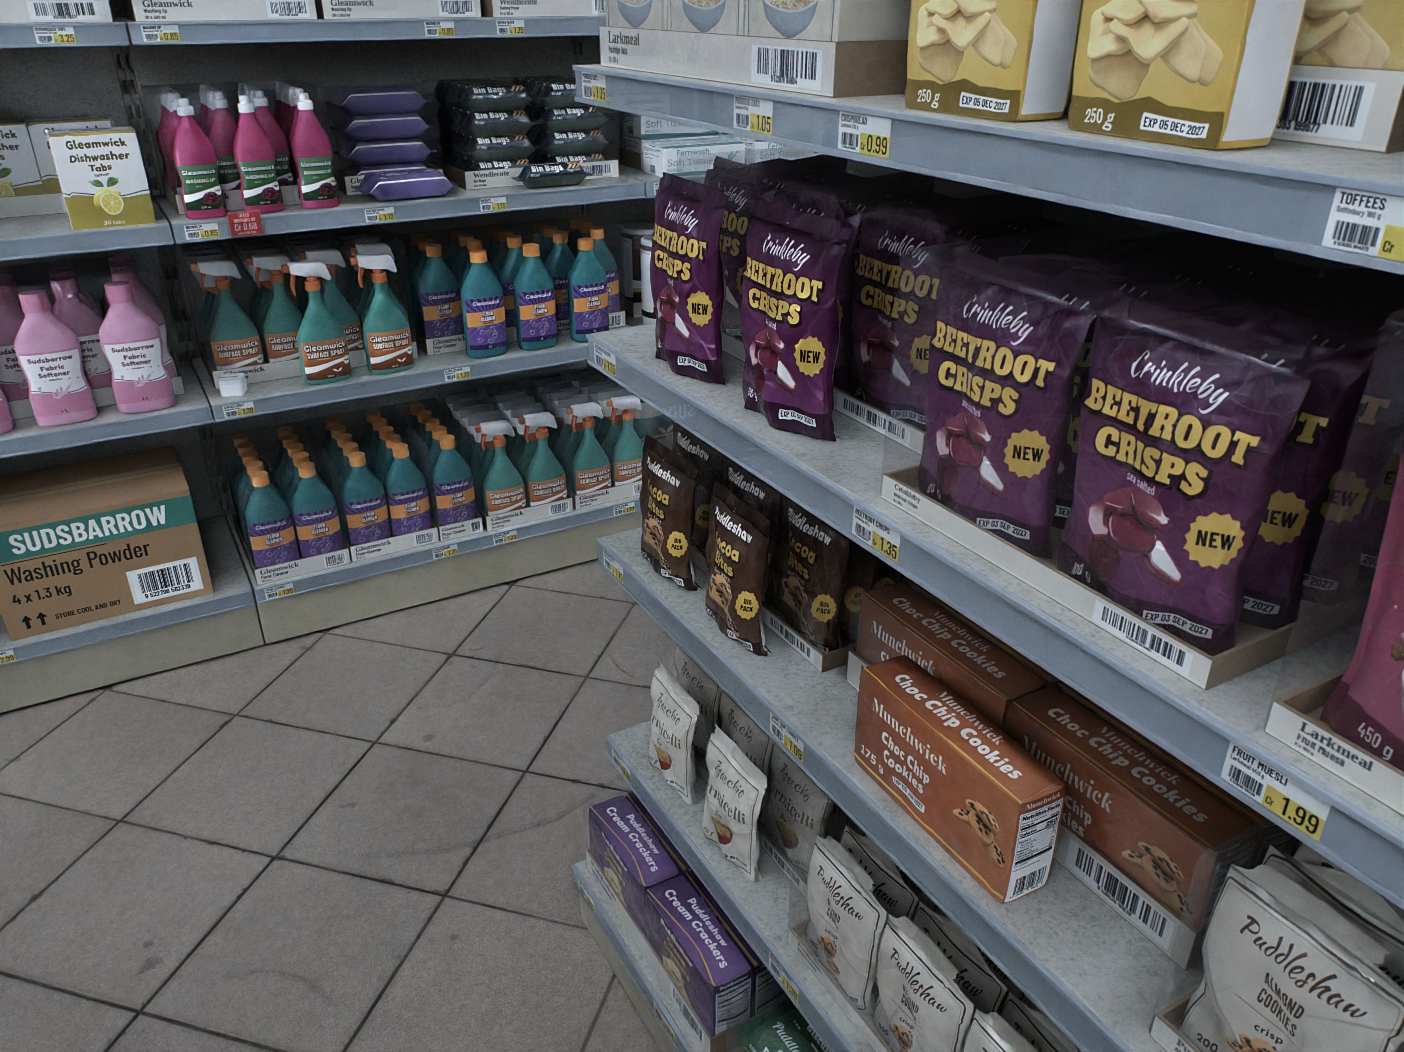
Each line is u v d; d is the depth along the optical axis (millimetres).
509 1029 1572
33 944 1711
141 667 2353
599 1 2346
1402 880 549
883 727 979
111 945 1710
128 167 2037
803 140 854
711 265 1098
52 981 1648
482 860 1877
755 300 1027
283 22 2049
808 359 987
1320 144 590
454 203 2350
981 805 871
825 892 1183
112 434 2192
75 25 1893
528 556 2740
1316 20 581
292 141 2178
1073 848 901
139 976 1656
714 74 980
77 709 2268
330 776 2076
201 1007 1606
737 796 1314
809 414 1003
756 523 1159
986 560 806
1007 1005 1018
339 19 2103
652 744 1542
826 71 840
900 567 864
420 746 2158
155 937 1724
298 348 2349
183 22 1970
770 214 1016
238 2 2016
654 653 2460
